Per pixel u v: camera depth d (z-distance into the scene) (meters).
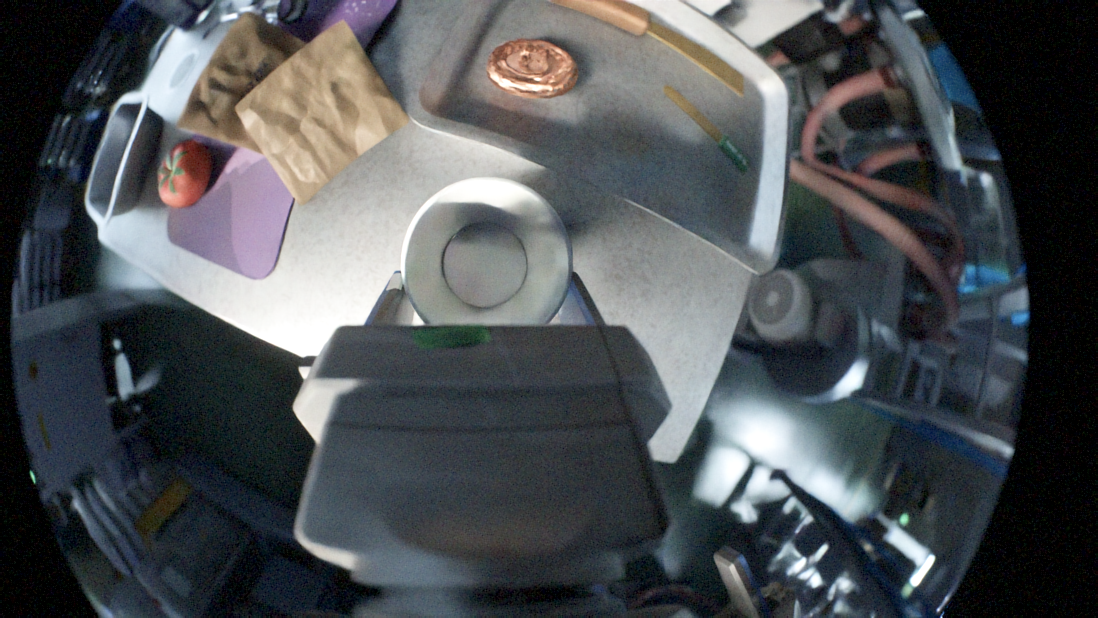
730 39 0.171
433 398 0.073
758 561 1.215
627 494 0.057
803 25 0.359
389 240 0.200
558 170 0.178
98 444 0.414
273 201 0.178
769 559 1.184
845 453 1.719
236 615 0.512
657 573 1.508
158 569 0.339
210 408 0.987
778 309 0.723
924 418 0.402
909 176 1.393
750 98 0.208
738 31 0.532
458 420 0.069
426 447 0.063
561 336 0.090
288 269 0.192
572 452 0.065
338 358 0.077
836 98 0.462
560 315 0.157
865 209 0.425
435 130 0.163
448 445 0.064
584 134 0.201
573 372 0.080
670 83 0.199
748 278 0.241
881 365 1.619
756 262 0.206
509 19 0.175
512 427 0.069
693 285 0.234
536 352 0.084
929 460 2.034
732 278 0.238
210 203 0.166
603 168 0.207
